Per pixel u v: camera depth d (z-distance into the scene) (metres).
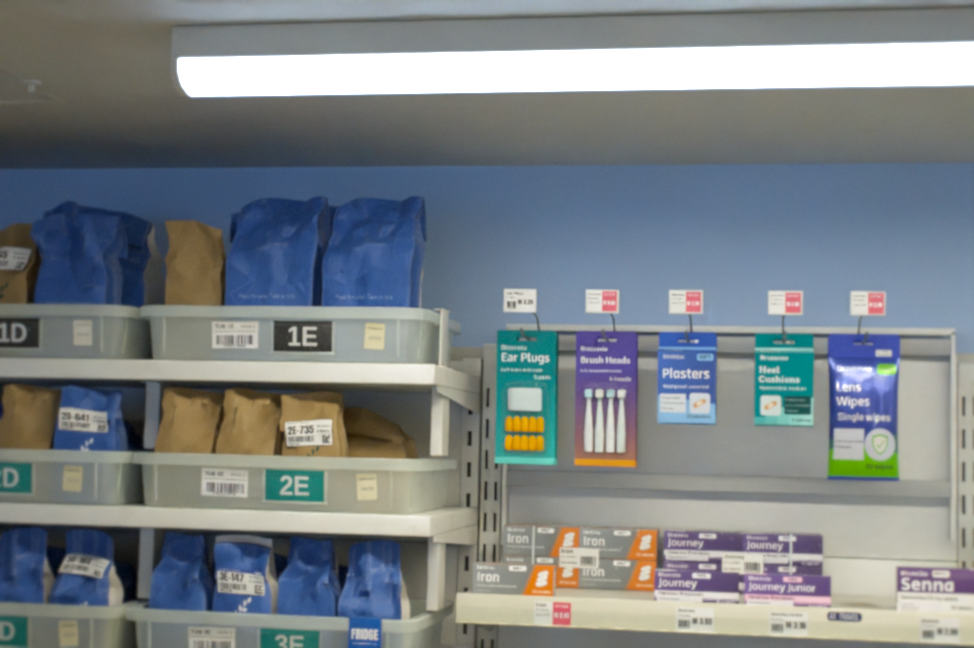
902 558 2.426
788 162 2.521
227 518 2.229
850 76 1.659
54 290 2.342
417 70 1.726
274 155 2.568
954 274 2.474
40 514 2.277
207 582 2.289
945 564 2.415
